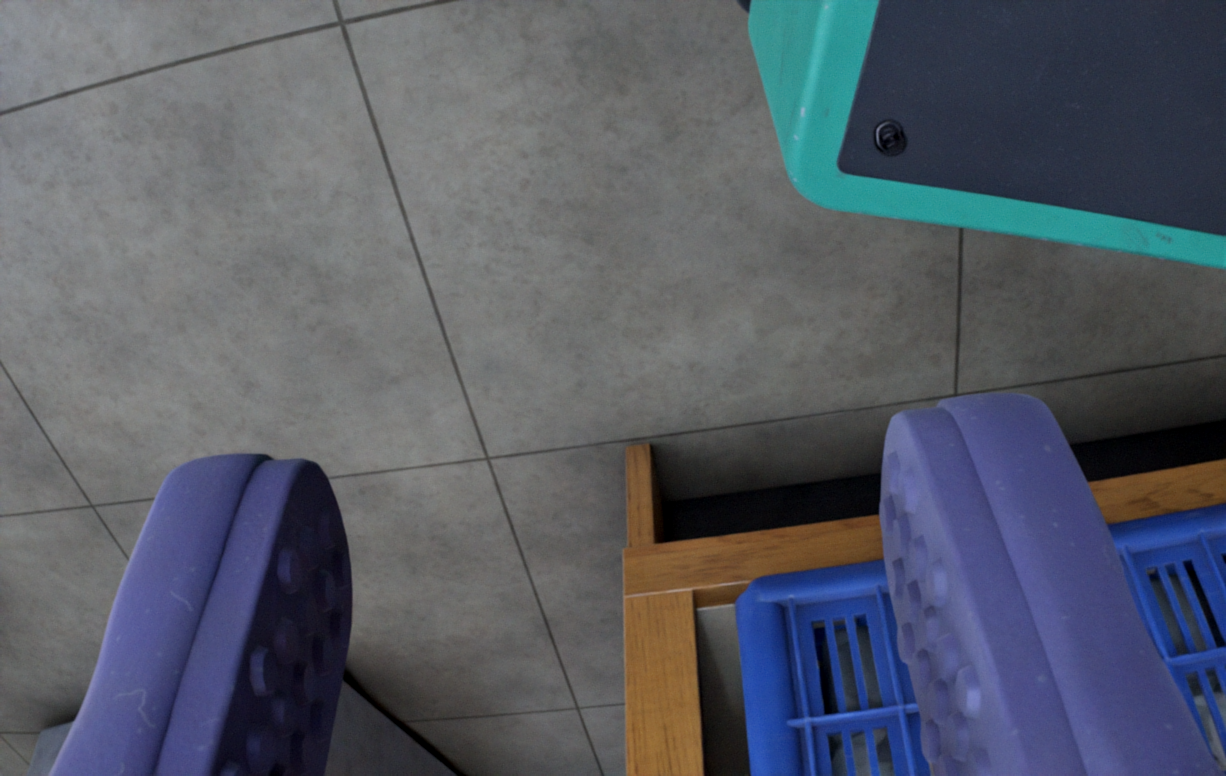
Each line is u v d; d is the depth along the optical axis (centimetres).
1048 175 29.8
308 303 63.8
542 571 79.7
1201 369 66.6
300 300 63.6
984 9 26.6
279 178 58.2
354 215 59.8
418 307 64.0
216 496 7.1
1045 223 31.0
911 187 30.3
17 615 85.5
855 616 55.4
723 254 61.4
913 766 47.6
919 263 61.6
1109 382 67.4
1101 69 27.5
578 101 55.3
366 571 80.0
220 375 67.5
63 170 57.4
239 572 6.6
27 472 73.7
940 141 29.2
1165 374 67.0
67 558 80.0
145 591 6.5
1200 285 62.1
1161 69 27.4
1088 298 63.0
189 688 5.9
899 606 7.8
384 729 89.5
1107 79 27.7
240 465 7.4
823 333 65.1
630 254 61.5
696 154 57.2
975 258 61.3
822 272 62.1
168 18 51.7
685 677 55.3
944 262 61.5
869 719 50.7
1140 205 30.3
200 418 69.9
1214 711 46.3
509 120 56.0
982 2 26.5
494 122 56.1
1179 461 67.8
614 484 73.6
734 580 59.3
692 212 59.6
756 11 35.5
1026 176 29.9
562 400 68.7
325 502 8.0
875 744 54.8
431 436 70.8
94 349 66.1
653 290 63.1
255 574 6.6
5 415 70.0
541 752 97.0
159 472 73.4
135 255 61.4
